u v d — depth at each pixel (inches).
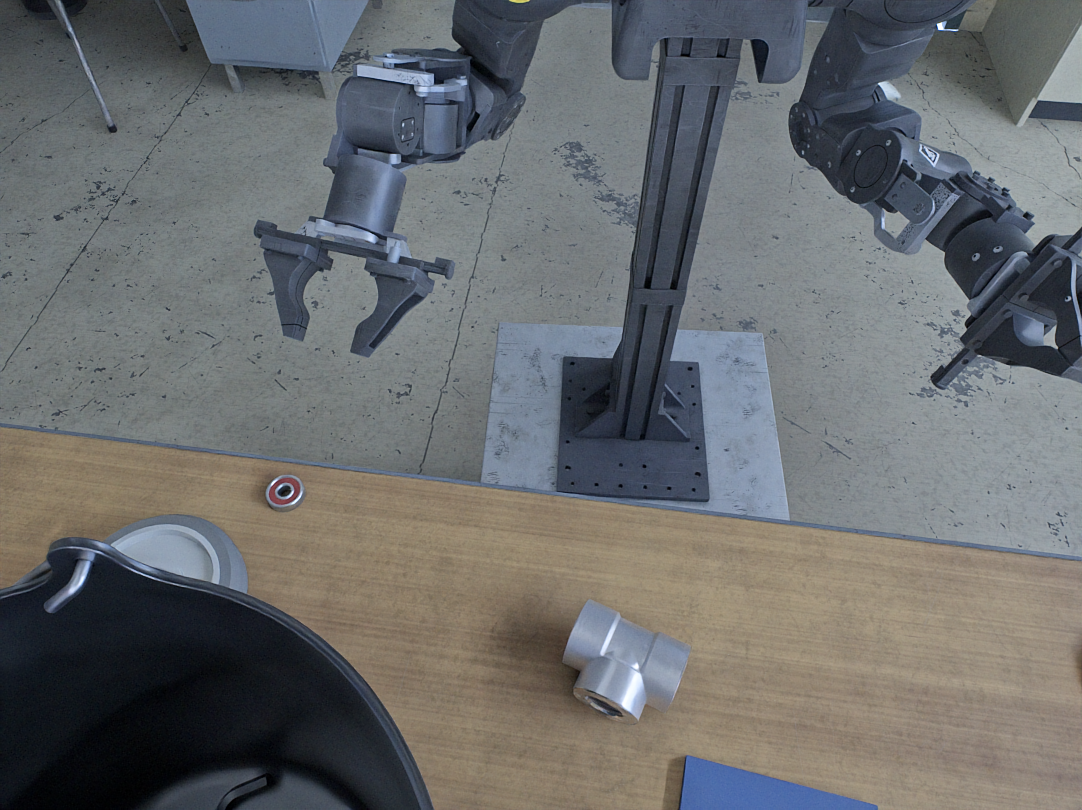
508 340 49.26
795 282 77.34
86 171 89.32
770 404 46.04
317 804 18.65
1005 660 20.61
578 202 84.93
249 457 24.80
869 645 20.89
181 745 18.03
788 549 22.57
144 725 16.94
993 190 23.37
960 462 64.83
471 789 18.95
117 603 13.70
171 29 101.21
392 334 74.04
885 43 24.81
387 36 105.72
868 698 20.08
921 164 25.42
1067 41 83.04
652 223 30.66
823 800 18.47
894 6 22.41
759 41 25.71
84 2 111.29
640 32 22.98
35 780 16.20
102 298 77.37
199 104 96.88
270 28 88.07
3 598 12.91
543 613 21.54
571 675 20.53
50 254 81.23
